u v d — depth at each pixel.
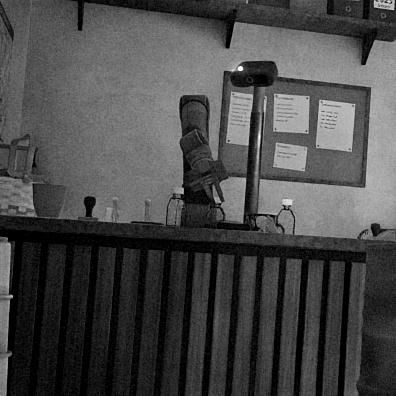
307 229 4.775
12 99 4.041
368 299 1.920
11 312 2.282
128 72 4.575
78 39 4.518
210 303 2.418
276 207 4.737
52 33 4.486
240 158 4.688
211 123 4.672
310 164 4.787
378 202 4.891
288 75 4.800
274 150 4.739
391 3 4.720
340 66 4.881
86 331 2.328
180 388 2.383
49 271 2.302
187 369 2.380
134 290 2.356
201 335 2.395
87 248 2.331
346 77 4.887
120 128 4.546
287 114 4.769
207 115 3.066
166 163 4.597
